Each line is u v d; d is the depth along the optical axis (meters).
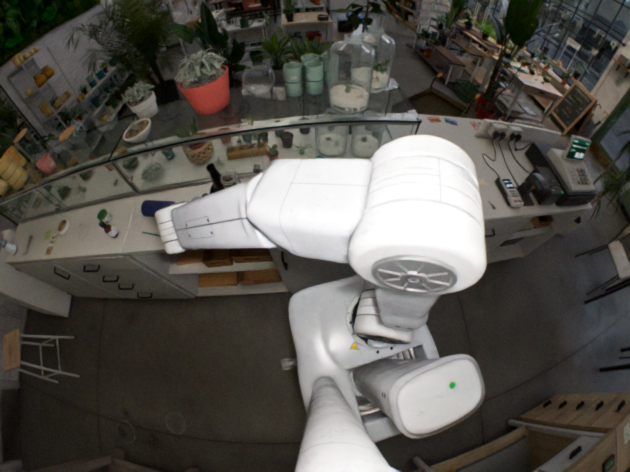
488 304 1.591
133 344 1.495
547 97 2.194
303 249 0.199
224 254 1.312
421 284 0.156
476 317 1.552
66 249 0.906
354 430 0.119
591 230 1.857
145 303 1.662
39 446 0.841
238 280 1.635
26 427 0.895
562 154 0.935
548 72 2.815
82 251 0.899
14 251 0.880
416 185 0.134
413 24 4.799
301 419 1.288
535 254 1.766
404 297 0.224
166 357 1.466
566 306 1.487
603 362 1.135
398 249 0.131
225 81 0.813
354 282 0.578
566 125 2.644
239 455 1.150
